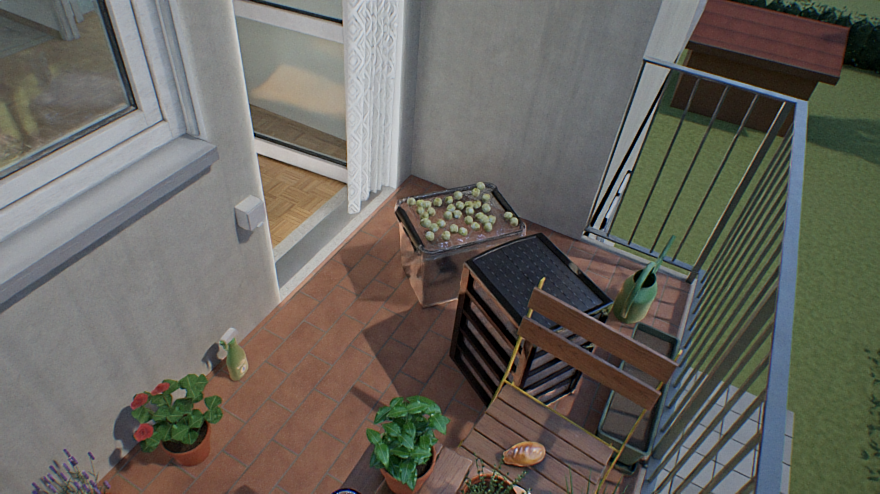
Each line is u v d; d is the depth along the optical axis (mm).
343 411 2113
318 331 2377
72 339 1543
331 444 2014
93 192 1507
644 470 2023
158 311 1809
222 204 1889
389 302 2521
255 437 2013
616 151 2819
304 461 1961
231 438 2005
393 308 2497
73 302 1500
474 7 2459
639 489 1970
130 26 1447
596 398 2228
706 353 1881
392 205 3019
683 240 2632
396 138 2909
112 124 1525
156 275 1740
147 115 1601
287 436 2025
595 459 1566
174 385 1760
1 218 1320
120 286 1626
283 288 2538
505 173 2901
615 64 2301
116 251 1565
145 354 1831
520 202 2963
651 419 2036
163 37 1528
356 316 2450
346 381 2209
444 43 2636
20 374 1435
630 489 1965
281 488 1889
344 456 1985
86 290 1523
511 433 1605
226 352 2250
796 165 1732
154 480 1876
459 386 2229
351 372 2240
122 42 1446
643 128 4302
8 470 1513
